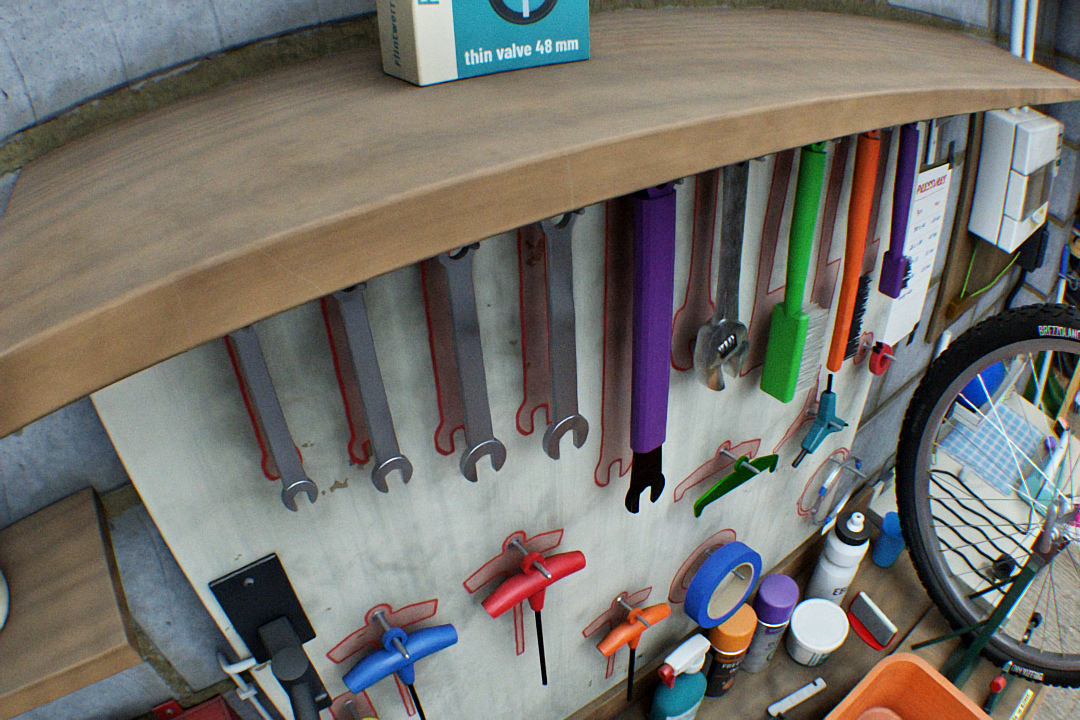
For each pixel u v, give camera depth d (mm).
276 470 388
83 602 285
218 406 345
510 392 471
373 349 352
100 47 245
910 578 1152
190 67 282
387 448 388
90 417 339
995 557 1152
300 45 311
